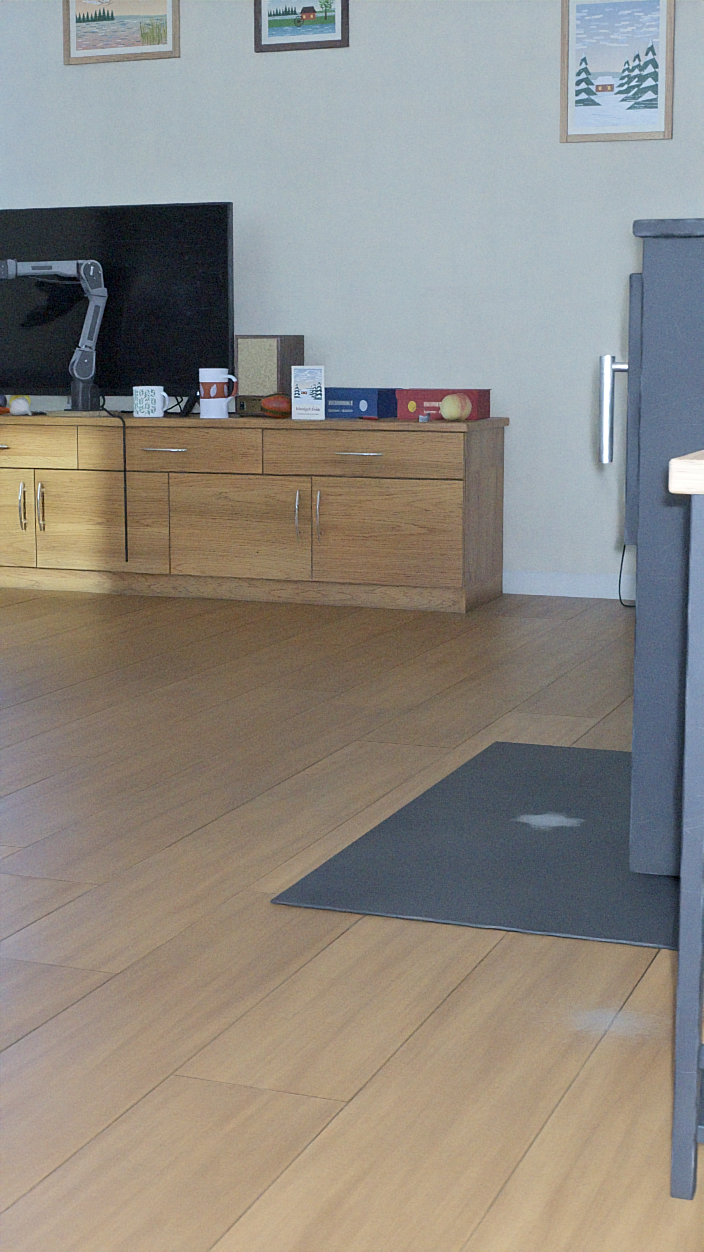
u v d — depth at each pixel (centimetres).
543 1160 164.6
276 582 518.7
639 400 244.9
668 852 248.0
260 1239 150.1
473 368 532.4
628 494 247.3
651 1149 166.8
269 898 243.0
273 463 509.4
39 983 210.6
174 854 264.0
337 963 217.5
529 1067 186.0
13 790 301.6
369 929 230.1
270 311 552.5
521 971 214.6
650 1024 197.7
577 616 492.7
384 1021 198.8
